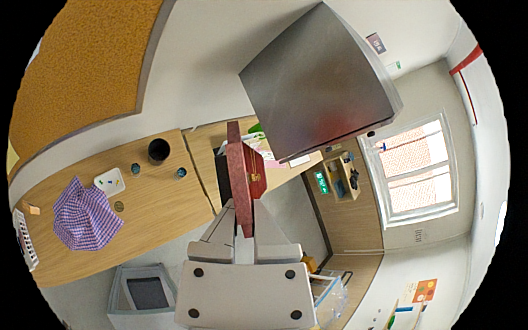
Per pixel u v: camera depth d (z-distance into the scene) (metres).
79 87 0.168
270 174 1.019
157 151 0.599
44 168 0.239
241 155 0.142
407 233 1.532
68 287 0.508
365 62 0.243
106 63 0.175
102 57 0.157
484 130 0.352
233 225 0.137
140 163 0.557
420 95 1.112
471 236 0.661
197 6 0.184
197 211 0.646
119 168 0.504
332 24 0.251
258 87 0.438
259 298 0.082
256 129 0.948
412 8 0.193
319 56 0.300
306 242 2.298
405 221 1.589
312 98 0.347
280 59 0.364
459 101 0.742
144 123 0.486
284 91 0.389
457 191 0.992
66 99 0.159
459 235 0.892
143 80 0.276
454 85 0.730
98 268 0.354
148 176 0.566
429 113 1.133
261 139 1.029
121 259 0.426
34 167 0.177
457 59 0.410
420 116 1.185
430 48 0.508
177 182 0.627
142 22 0.150
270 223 0.141
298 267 0.100
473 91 0.367
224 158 0.186
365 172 1.823
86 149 0.383
